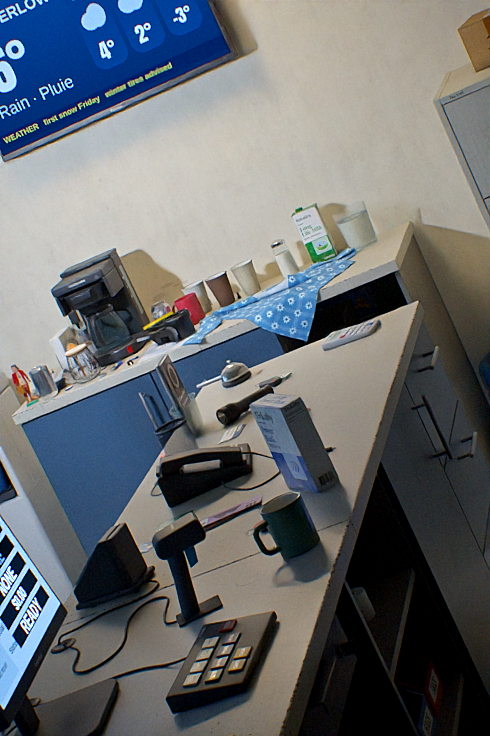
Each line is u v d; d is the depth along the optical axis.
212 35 6.136
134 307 6.334
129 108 6.355
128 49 6.197
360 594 3.647
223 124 6.317
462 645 3.877
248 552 3.426
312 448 3.570
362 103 6.216
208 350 5.974
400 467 3.933
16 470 6.404
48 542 6.438
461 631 3.888
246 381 4.813
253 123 6.298
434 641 3.872
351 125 6.244
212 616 3.175
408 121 6.207
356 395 4.169
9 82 6.300
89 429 6.125
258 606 3.119
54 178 6.474
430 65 6.140
